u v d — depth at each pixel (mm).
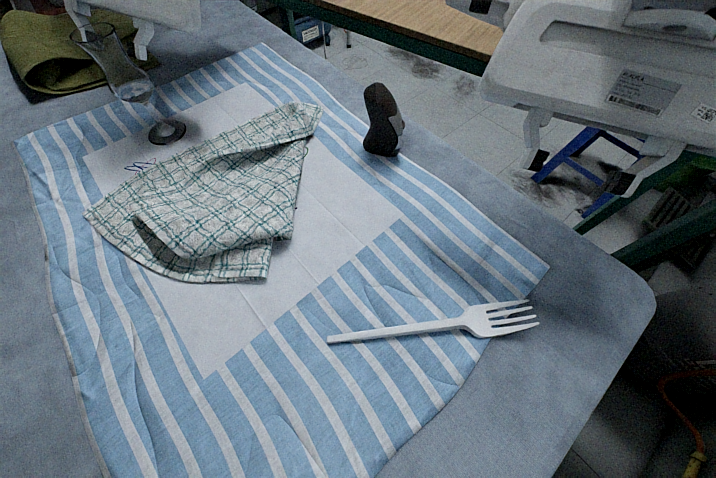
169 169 410
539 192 1463
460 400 263
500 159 1589
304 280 325
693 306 773
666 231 614
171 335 295
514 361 280
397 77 2011
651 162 209
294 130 417
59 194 393
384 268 332
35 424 257
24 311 310
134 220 365
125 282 326
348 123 465
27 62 481
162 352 286
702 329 740
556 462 241
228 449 245
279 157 409
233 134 448
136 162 424
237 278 322
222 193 368
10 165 425
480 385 269
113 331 297
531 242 349
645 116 194
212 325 300
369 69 2067
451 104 1847
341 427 252
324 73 543
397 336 292
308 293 317
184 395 267
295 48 592
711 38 174
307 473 236
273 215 332
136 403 263
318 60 567
